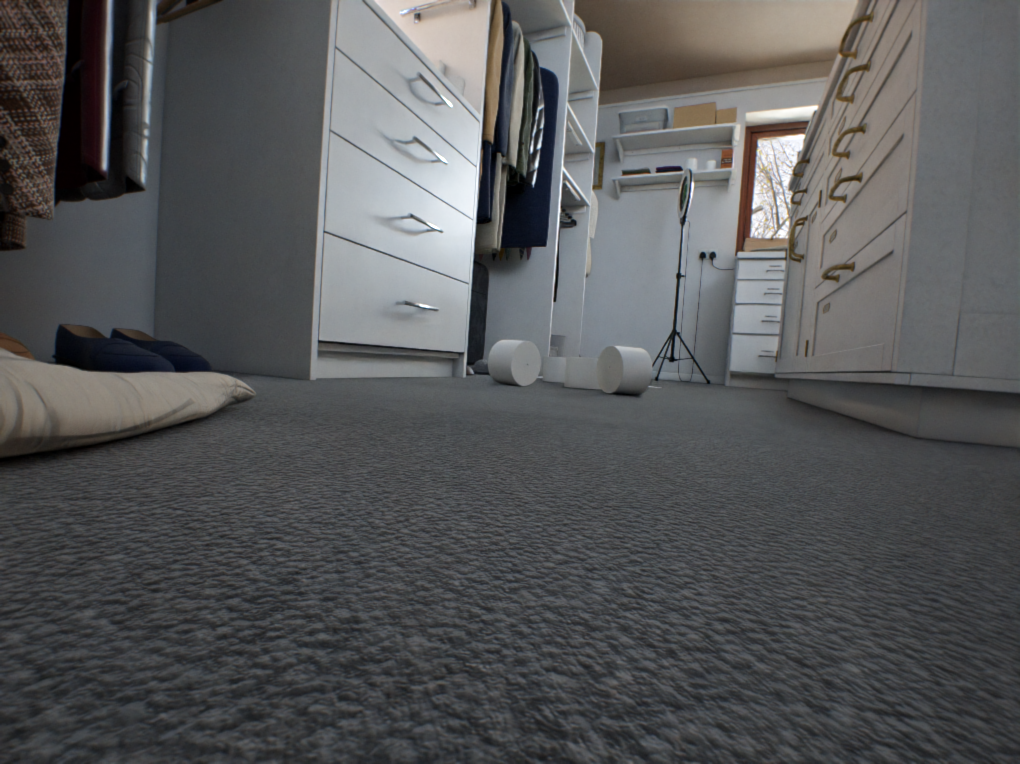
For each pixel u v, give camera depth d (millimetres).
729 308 3697
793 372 1582
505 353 1370
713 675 117
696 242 3777
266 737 89
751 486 325
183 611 128
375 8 1114
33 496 205
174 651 111
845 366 956
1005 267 636
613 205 4026
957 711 107
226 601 135
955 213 650
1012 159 628
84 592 133
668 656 124
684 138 3658
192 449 318
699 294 3758
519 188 2293
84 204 1096
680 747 94
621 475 333
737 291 3155
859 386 1019
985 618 153
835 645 133
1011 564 203
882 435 714
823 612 153
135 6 735
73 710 90
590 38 3006
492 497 259
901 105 738
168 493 225
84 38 691
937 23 648
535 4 2287
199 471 267
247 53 1101
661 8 2958
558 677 113
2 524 172
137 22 739
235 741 87
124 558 156
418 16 1720
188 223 1199
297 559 166
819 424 827
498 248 2083
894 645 134
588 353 4150
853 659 127
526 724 97
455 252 1568
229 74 1127
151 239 1243
